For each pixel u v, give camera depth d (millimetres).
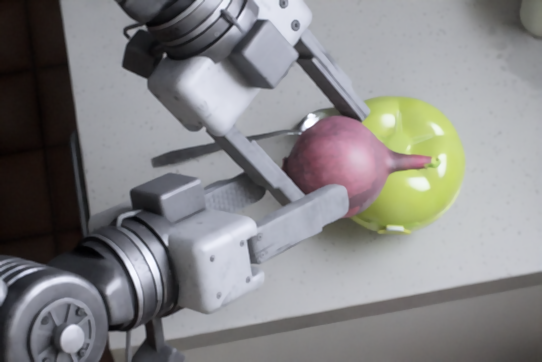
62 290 647
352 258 968
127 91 1036
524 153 1013
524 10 1049
